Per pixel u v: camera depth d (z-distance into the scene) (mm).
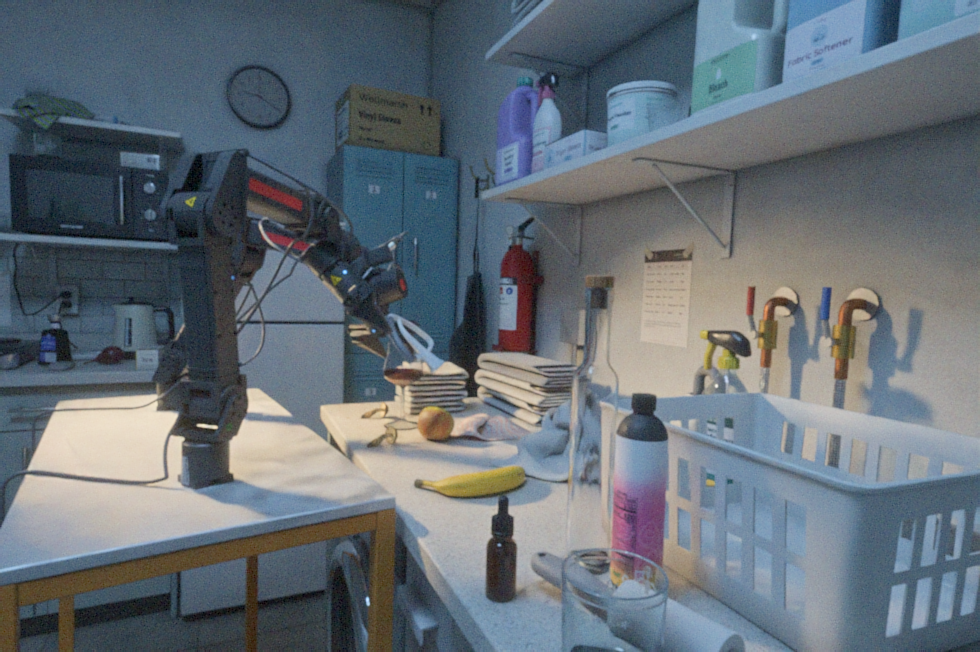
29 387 1904
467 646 700
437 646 801
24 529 650
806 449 1031
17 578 568
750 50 869
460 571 650
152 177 2162
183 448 788
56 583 586
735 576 657
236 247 1173
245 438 1042
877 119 824
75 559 591
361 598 1127
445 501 860
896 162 897
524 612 572
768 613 550
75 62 2361
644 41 1432
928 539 680
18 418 1899
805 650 517
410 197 2487
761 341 1049
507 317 1873
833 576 487
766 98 774
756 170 1128
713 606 597
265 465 891
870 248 930
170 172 2517
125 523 670
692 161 1100
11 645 571
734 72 891
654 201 1395
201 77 2538
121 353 2128
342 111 2563
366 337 1253
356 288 967
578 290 1697
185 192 809
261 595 2176
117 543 620
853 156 956
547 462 1013
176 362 1220
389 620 784
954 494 509
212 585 2105
